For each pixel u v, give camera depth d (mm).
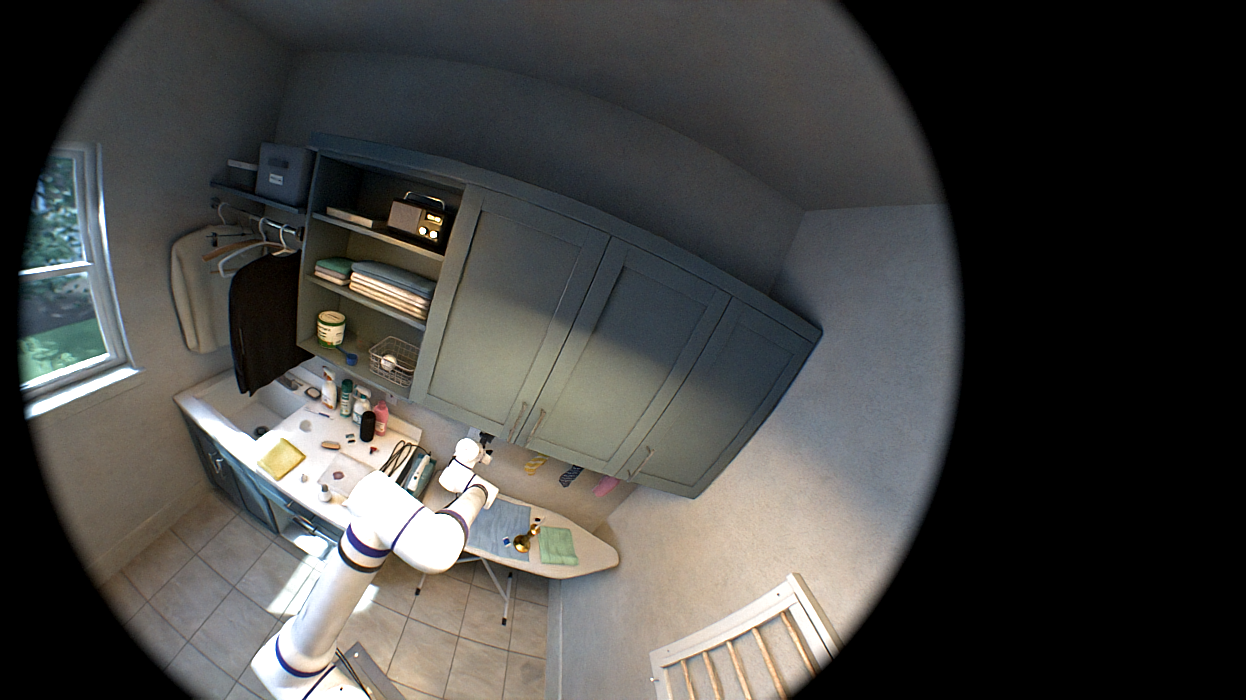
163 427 900
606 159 858
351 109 954
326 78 920
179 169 696
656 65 519
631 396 779
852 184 451
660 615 700
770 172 669
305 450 1081
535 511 1235
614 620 879
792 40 257
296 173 785
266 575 1025
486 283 760
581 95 800
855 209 514
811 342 596
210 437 973
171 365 908
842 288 541
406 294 906
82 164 405
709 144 736
